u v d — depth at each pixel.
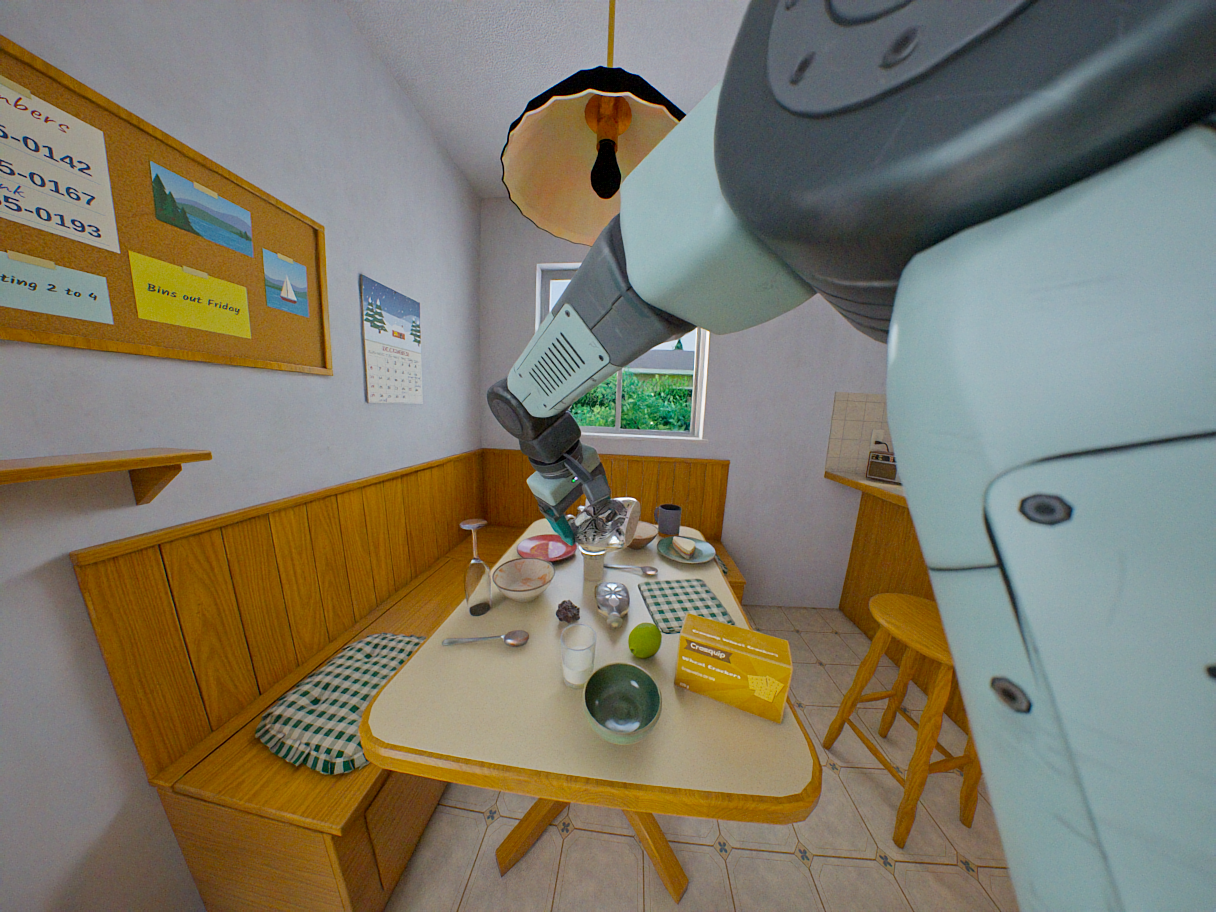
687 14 0.771
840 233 0.050
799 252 0.063
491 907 0.617
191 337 0.540
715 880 0.673
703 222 0.088
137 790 0.480
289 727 0.586
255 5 0.580
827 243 0.054
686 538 1.058
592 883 0.664
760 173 0.059
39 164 0.366
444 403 1.421
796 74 0.051
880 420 1.582
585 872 0.683
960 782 0.865
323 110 0.746
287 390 0.732
